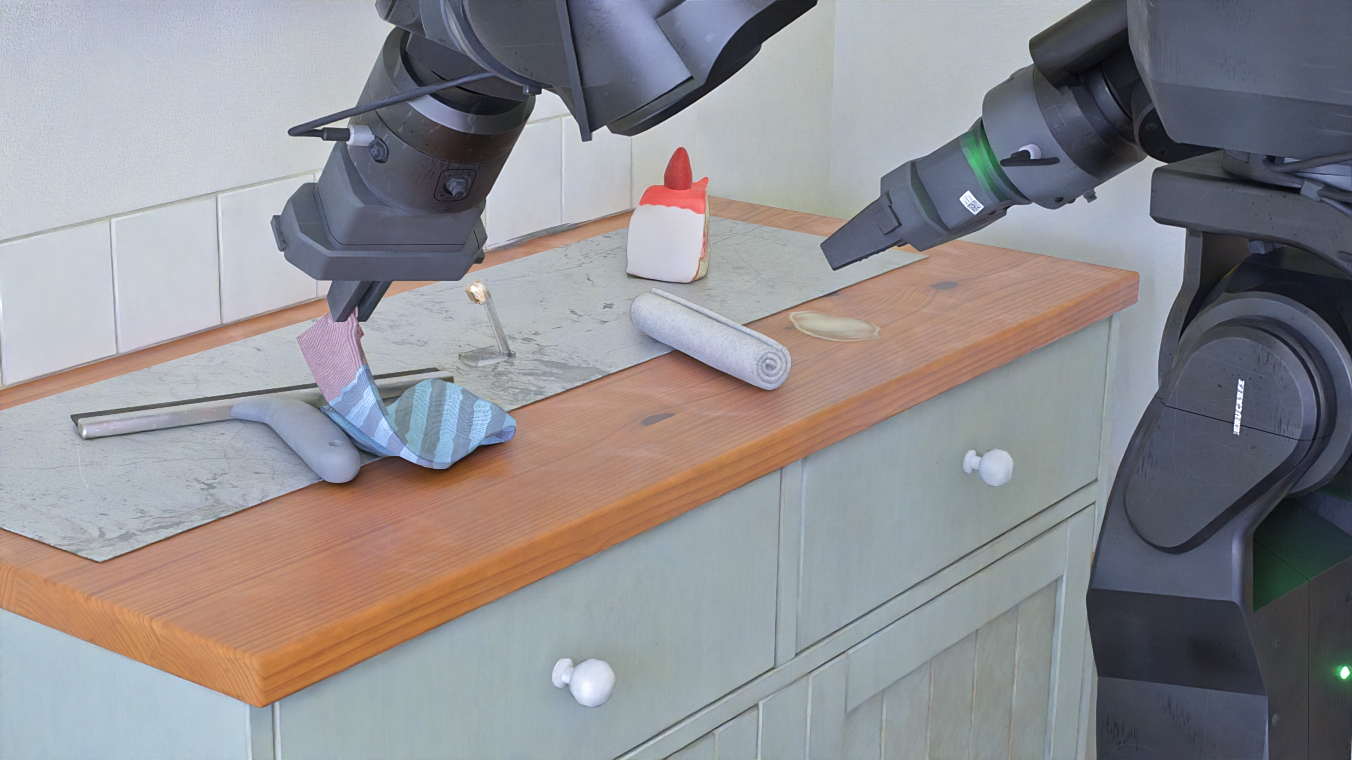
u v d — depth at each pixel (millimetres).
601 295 1812
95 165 1595
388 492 1379
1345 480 1188
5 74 1518
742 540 1518
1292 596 1254
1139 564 1249
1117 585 1261
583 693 1354
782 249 1967
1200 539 1213
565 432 1493
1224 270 1264
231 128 1692
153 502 1350
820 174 2367
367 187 1285
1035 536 1888
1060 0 2183
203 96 1664
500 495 1378
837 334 1724
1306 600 1267
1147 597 1251
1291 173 1164
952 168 1465
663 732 1489
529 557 1309
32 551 1276
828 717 1659
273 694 1156
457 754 1312
